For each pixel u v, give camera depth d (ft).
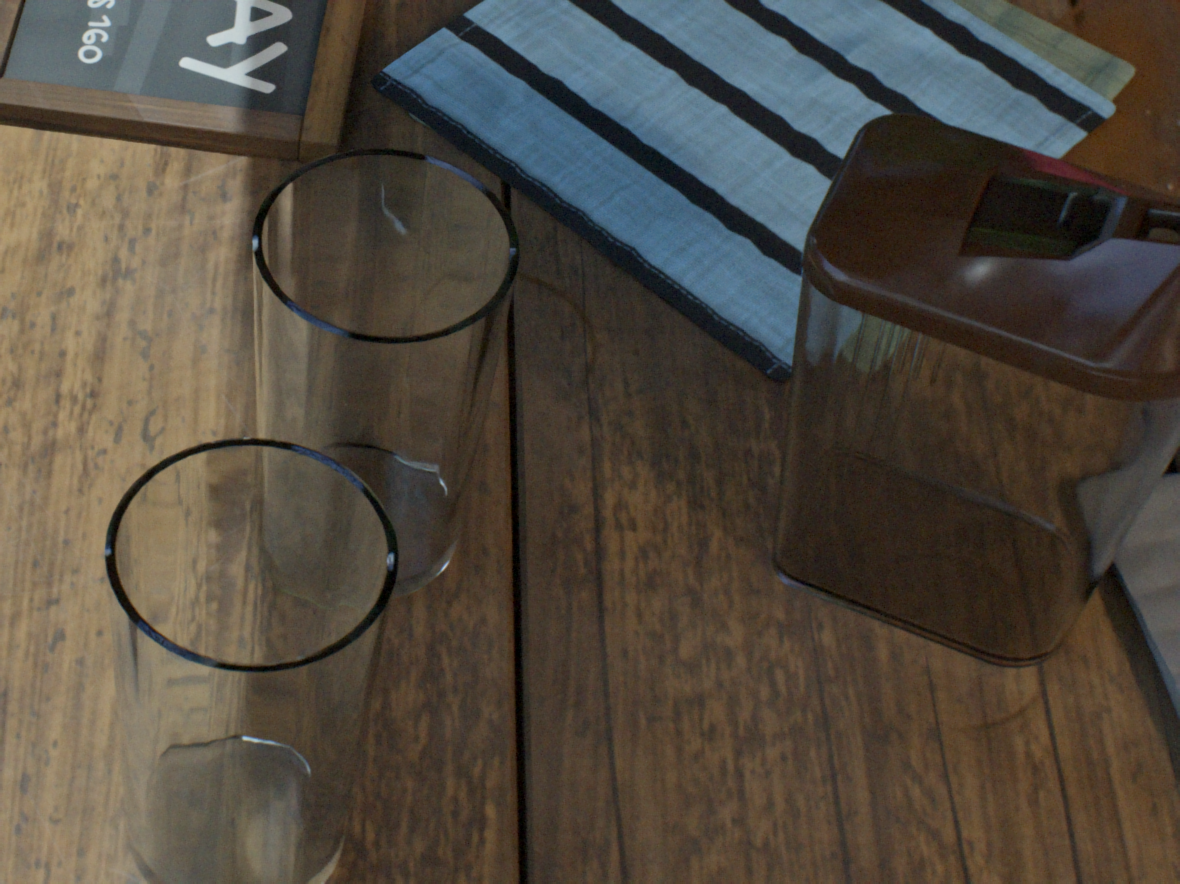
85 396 3.026
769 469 3.008
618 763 2.764
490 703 2.801
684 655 2.849
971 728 2.810
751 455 3.019
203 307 3.114
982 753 2.792
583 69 3.368
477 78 3.349
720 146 3.296
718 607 2.889
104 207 3.203
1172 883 2.708
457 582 2.893
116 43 3.341
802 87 3.366
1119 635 2.891
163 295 3.123
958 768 2.779
